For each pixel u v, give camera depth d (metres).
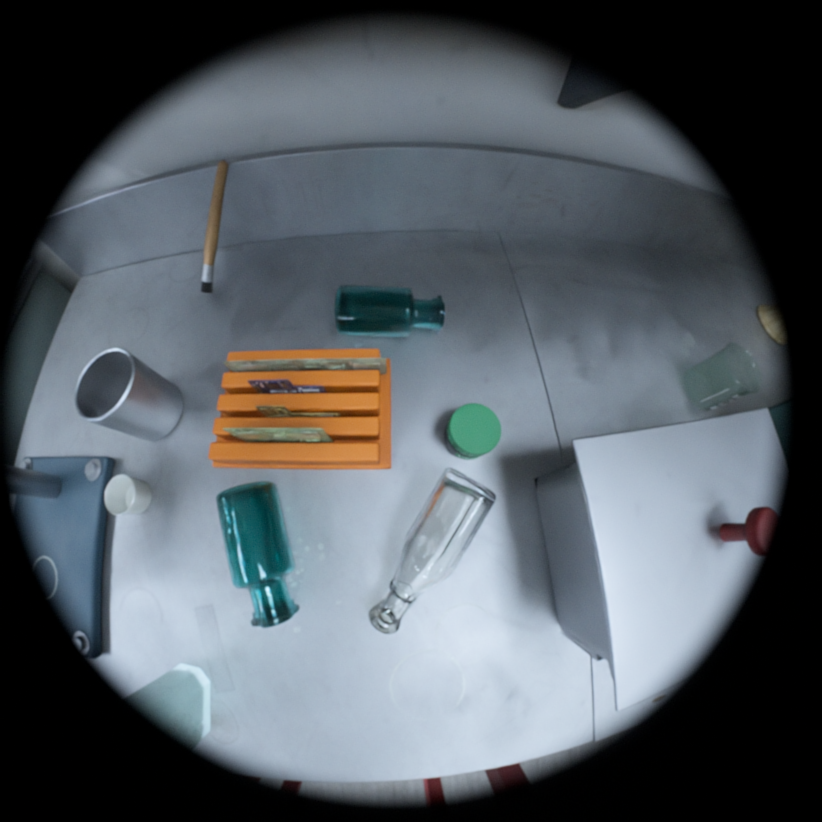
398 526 0.247
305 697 0.196
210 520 0.244
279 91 0.223
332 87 0.227
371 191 0.313
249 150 0.275
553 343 0.314
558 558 0.216
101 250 0.318
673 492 0.163
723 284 0.372
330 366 0.262
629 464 0.170
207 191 0.283
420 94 0.239
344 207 0.330
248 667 0.202
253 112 0.237
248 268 0.344
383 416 0.275
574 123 0.257
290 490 0.255
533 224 0.362
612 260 0.368
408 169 0.290
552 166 0.283
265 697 0.194
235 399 0.252
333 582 0.230
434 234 0.369
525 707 0.194
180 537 0.237
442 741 0.185
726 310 0.351
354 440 0.266
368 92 0.235
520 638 0.216
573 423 0.282
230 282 0.336
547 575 0.234
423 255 0.354
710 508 0.159
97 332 0.312
